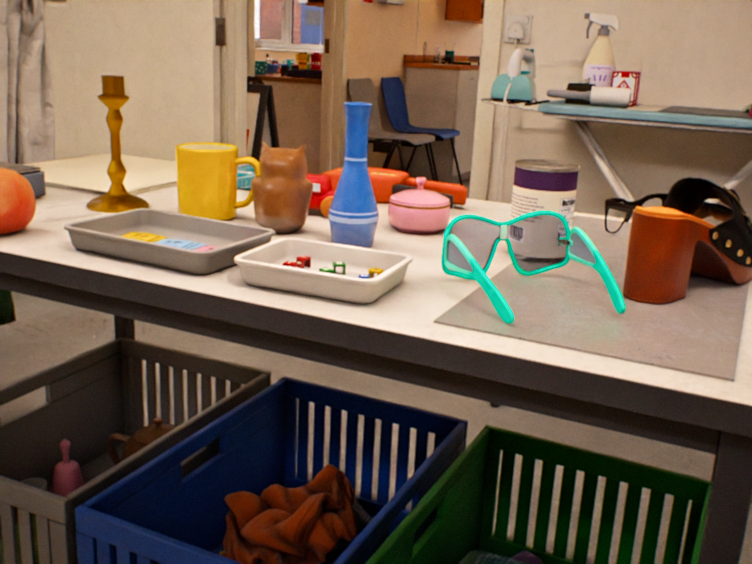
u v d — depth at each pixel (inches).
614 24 91.72
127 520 45.46
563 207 37.15
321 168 217.74
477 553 48.03
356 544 40.19
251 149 140.21
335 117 212.42
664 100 97.53
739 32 92.44
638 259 32.01
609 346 27.31
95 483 44.60
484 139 107.63
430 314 29.98
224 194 42.63
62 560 43.69
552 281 34.67
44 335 113.34
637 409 24.89
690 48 95.01
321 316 29.21
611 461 49.90
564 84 102.15
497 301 29.43
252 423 55.94
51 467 60.61
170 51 121.92
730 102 94.49
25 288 38.00
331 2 204.93
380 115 234.53
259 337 32.70
